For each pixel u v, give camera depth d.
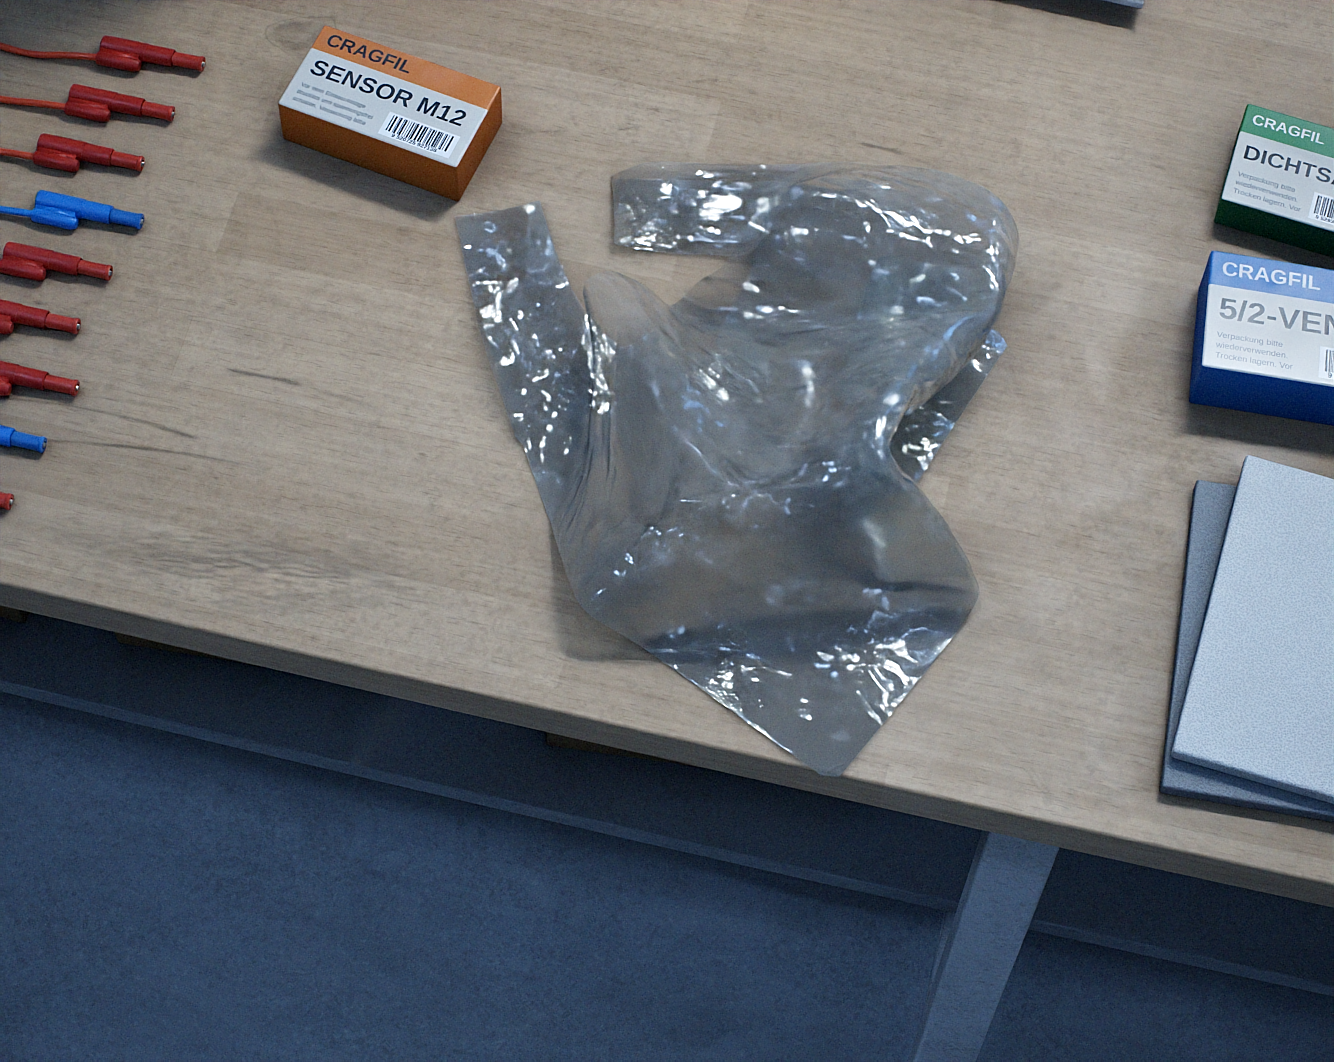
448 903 2.355
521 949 2.338
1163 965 2.344
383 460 1.559
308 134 1.638
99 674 2.199
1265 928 2.127
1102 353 1.602
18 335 1.590
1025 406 1.585
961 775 1.483
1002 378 1.592
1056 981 2.336
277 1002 2.312
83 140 1.651
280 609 1.517
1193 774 1.475
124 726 2.419
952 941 1.764
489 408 1.576
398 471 1.557
